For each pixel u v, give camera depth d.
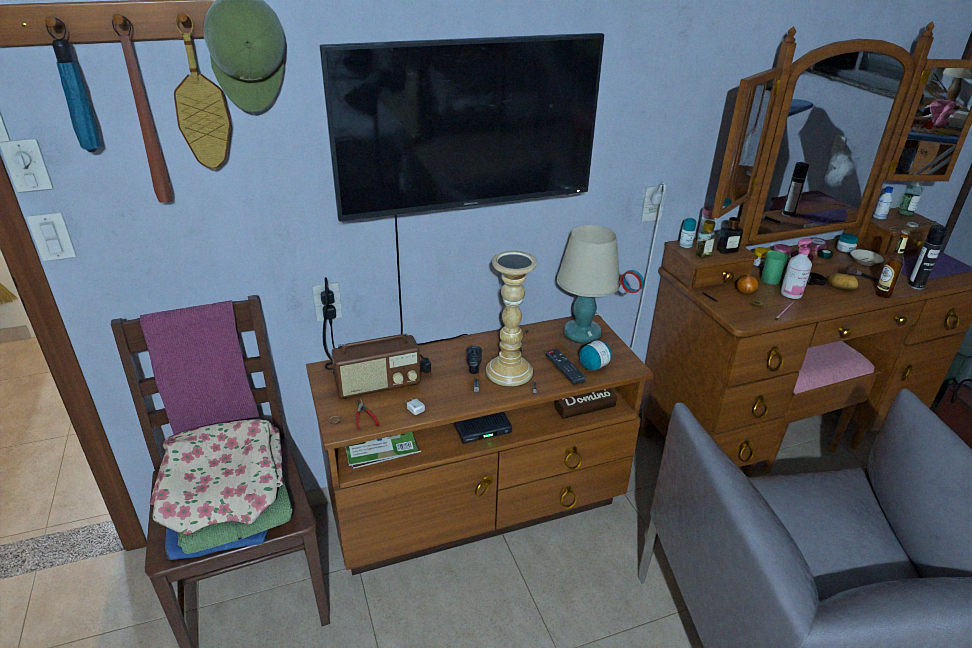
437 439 2.020
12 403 2.814
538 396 1.946
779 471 2.577
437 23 1.685
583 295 2.041
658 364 2.486
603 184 2.105
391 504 1.966
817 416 2.858
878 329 2.244
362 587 2.108
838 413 2.878
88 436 1.933
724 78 2.055
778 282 2.249
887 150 2.327
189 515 1.617
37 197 1.578
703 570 1.610
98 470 2.003
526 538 2.283
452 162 1.776
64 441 2.629
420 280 2.058
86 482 2.450
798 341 2.128
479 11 1.705
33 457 2.551
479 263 2.100
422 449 1.982
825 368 2.379
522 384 1.992
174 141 1.618
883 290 2.179
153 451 1.873
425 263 2.033
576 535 2.298
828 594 1.560
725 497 1.500
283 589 2.095
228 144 1.664
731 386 2.145
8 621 1.977
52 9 1.387
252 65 1.467
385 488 1.924
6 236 1.588
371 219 1.899
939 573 1.547
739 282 2.183
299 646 1.937
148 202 1.670
